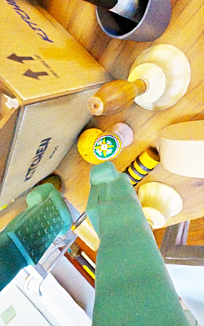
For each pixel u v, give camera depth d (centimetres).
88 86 20.2
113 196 7.3
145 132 27.0
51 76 17.2
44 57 18.5
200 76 20.0
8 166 20.8
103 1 11.3
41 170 34.8
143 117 26.0
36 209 9.2
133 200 6.3
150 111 25.1
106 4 11.8
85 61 23.5
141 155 26.9
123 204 6.2
